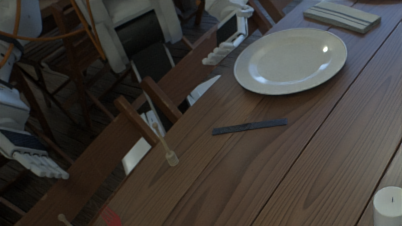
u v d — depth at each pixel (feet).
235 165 2.485
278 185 2.390
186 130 2.704
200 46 3.291
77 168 2.543
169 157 2.445
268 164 2.476
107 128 2.725
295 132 2.625
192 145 2.612
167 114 3.062
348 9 3.488
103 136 2.701
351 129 2.618
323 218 2.235
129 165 4.260
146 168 2.517
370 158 2.470
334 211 2.259
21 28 2.553
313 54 3.077
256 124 2.678
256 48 3.135
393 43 3.186
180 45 7.990
